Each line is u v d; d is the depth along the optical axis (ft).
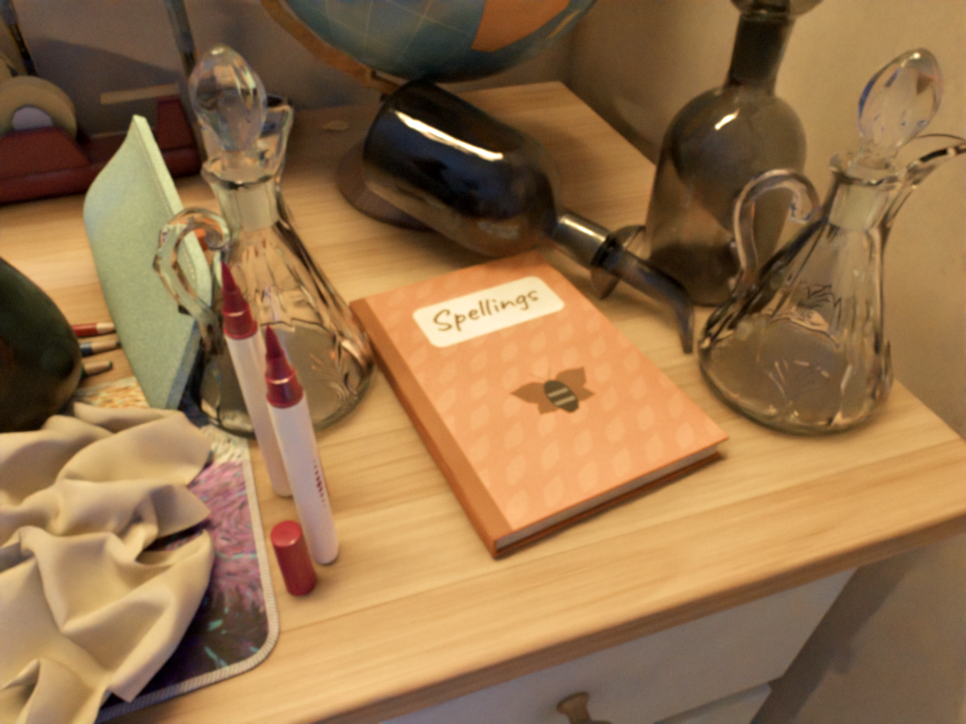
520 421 1.076
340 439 1.109
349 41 1.318
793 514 1.005
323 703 0.803
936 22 1.130
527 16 1.242
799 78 1.436
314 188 1.737
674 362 1.253
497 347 1.209
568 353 1.198
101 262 1.261
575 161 1.859
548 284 1.351
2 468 0.889
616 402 1.109
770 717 2.040
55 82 1.997
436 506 1.012
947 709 1.396
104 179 1.343
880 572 1.497
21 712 0.718
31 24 1.891
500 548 0.952
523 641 0.860
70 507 0.861
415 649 0.852
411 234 1.576
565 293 1.330
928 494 1.034
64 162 1.648
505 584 0.919
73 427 0.979
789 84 1.466
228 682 0.821
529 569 0.936
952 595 1.328
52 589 0.777
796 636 1.377
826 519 0.999
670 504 1.017
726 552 0.957
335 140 1.949
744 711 1.622
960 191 1.149
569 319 1.269
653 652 1.190
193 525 0.978
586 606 0.896
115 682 0.701
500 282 1.356
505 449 1.033
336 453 1.087
